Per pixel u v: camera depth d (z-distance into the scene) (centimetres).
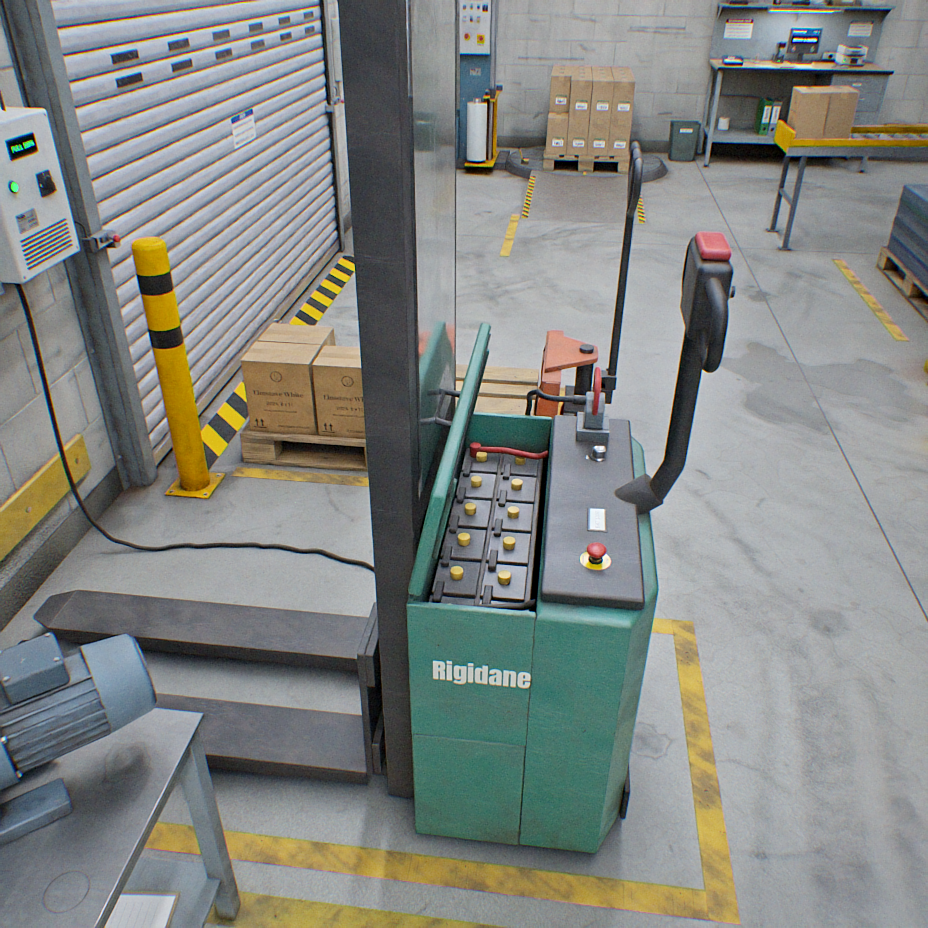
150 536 303.2
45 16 244.9
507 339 459.6
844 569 290.1
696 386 168.0
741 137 824.9
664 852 198.4
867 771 218.5
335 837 201.0
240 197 408.7
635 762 220.3
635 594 156.9
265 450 342.2
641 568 163.8
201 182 363.8
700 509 320.7
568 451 201.6
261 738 215.0
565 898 188.4
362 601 273.9
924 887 191.4
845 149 562.5
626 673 162.1
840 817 206.8
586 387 348.5
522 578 180.5
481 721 173.2
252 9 405.4
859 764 220.4
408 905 186.9
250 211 423.9
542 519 239.6
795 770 218.6
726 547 300.3
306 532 306.0
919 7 792.0
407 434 149.2
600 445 204.2
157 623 251.3
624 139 760.2
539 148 868.4
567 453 200.8
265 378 326.9
